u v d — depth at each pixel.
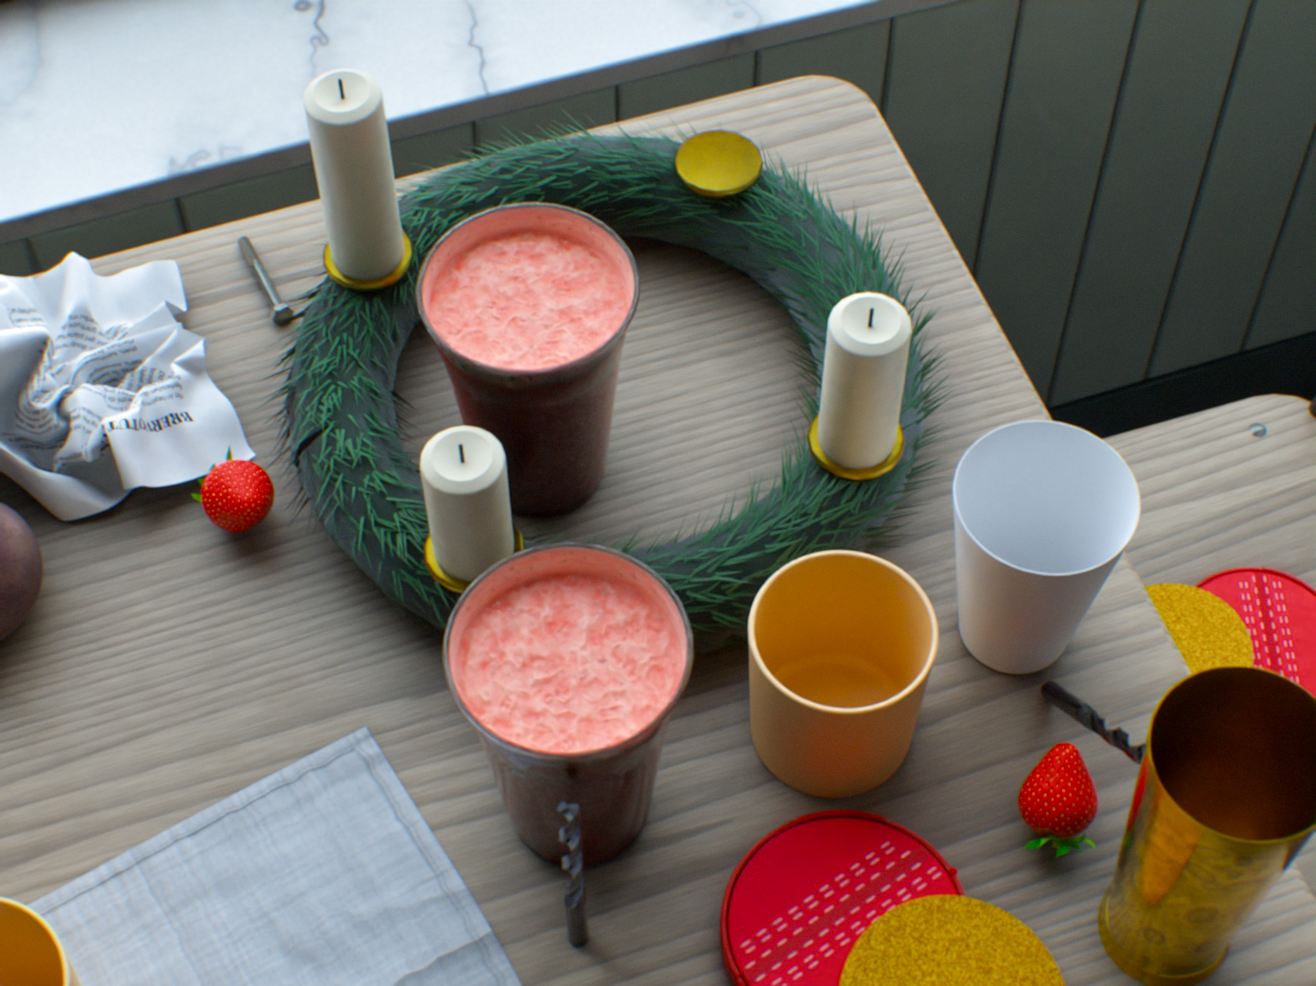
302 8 1.399
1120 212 1.685
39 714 0.996
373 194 1.020
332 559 1.044
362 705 1.000
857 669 1.006
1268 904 0.946
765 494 1.031
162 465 1.052
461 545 0.945
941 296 1.136
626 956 0.932
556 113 1.389
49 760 0.983
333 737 0.991
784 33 1.401
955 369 1.109
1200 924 0.862
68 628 1.022
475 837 0.963
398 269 1.069
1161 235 1.729
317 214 1.167
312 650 1.016
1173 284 1.795
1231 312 1.858
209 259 1.149
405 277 1.085
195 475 1.056
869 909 0.932
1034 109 1.549
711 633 0.985
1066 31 1.492
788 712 0.920
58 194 1.309
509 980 0.925
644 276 1.143
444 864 0.955
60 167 1.322
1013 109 1.541
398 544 0.987
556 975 0.927
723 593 0.980
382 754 0.985
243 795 0.973
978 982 0.912
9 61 1.373
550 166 1.114
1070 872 0.955
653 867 0.956
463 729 0.993
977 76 1.499
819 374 1.071
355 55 1.375
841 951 0.922
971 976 0.913
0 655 1.014
